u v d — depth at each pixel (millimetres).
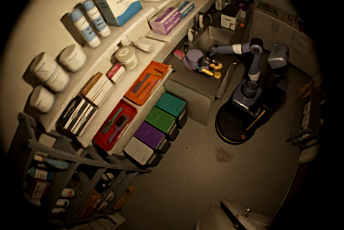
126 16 710
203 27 1746
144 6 830
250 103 1168
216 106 2192
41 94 516
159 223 1608
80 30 577
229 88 2264
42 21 472
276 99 914
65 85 607
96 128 833
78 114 770
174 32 1070
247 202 1454
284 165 1498
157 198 1796
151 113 1747
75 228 1204
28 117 582
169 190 1818
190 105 1788
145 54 998
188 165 1920
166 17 989
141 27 1075
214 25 1727
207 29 1762
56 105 585
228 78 1775
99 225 1585
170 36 1057
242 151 1807
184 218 1580
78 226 1288
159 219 1639
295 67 2055
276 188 1390
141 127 1699
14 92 486
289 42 1730
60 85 583
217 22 1746
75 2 565
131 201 1839
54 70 525
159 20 988
